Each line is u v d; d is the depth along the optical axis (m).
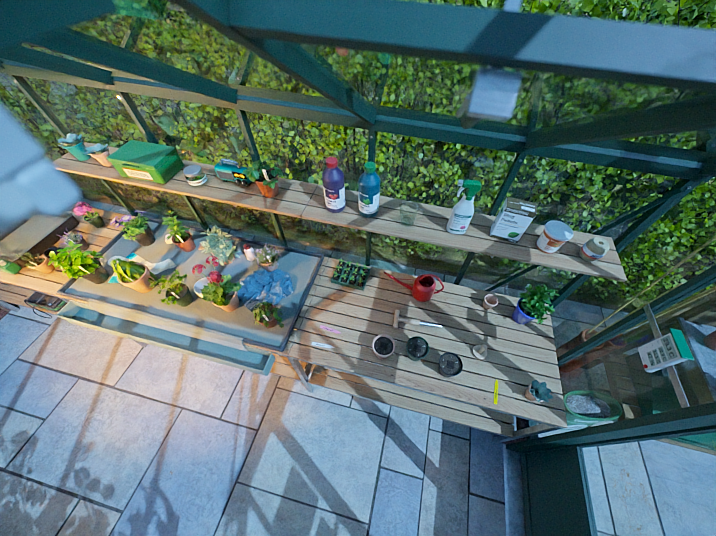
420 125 1.066
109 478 1.725
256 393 2.034
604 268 1.110
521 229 1.113
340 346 1.436
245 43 0.333
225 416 1.942
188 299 1.505
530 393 1.260
